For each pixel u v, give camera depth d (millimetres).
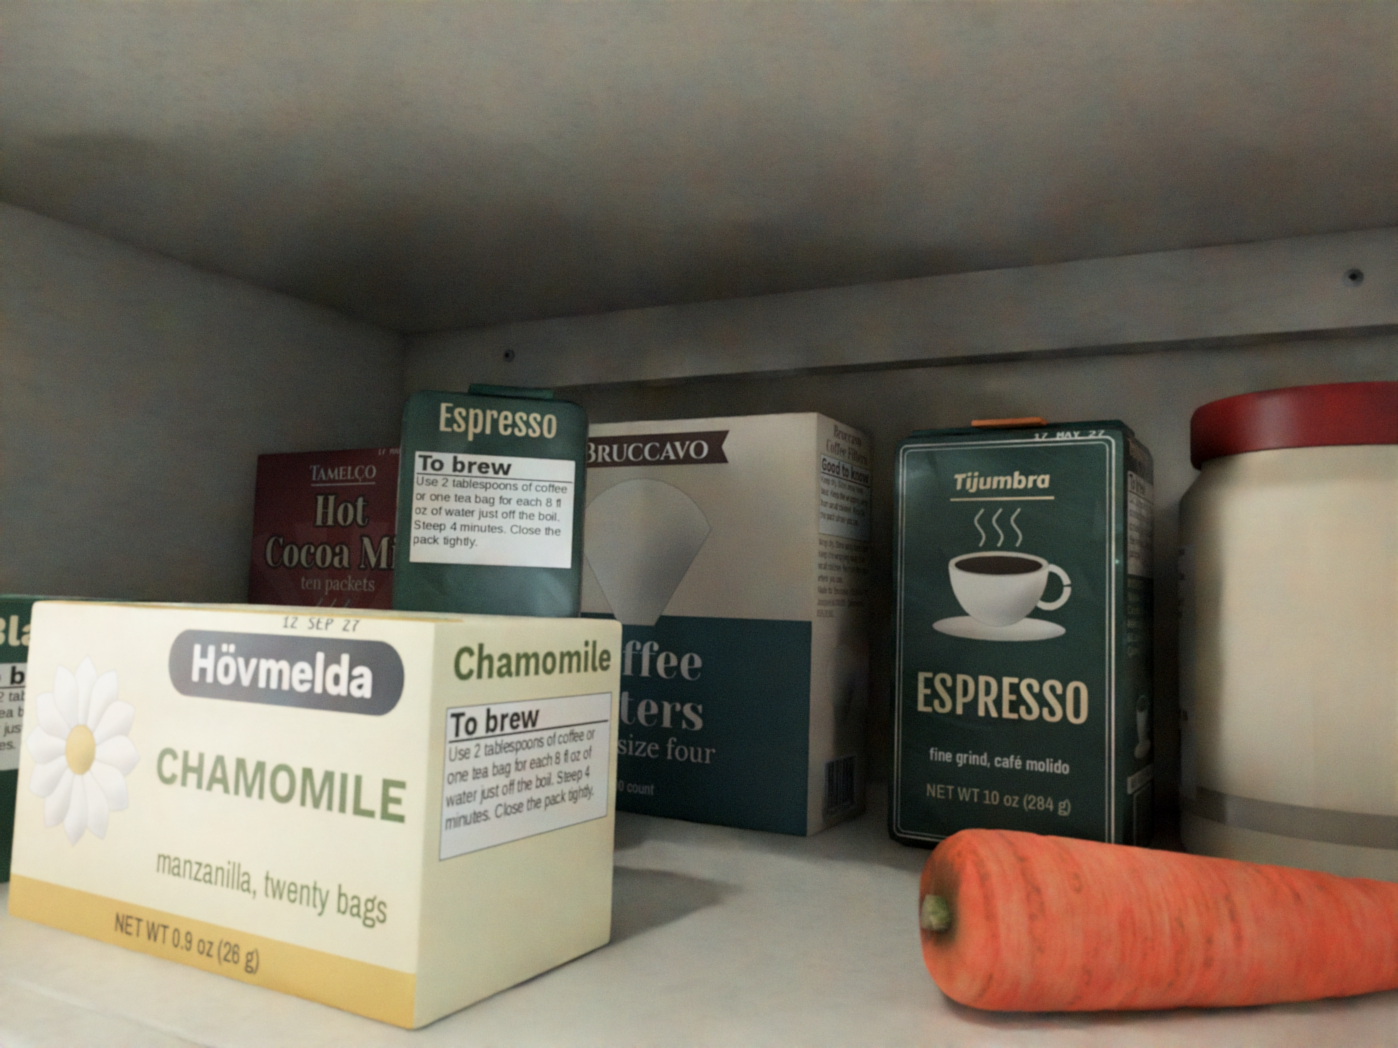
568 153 399
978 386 536
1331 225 446
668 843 385
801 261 515
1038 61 321
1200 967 226
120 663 263
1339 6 287
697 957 262
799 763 404
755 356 570
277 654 238
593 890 263
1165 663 487
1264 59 316
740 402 595
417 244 508
